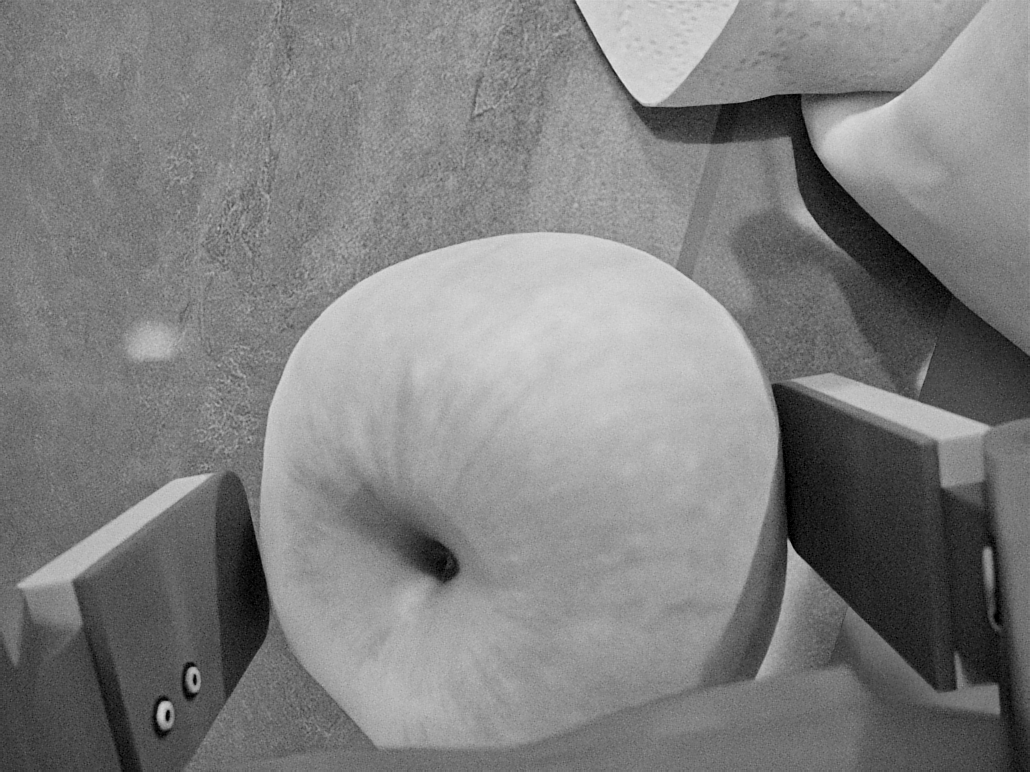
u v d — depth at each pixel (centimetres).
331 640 9.0
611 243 9.0
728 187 13.2
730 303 13.3
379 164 14.5
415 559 9.1
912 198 10.3
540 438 7.1
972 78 9.0
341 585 8.9
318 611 9.0
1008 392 12.5
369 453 7.9
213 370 15.5
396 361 7.7
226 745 16.1
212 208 15.2
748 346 8.8
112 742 6.6
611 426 7.1
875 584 7.7
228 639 8.9
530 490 7.1
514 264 8.0
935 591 6.6
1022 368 12.4
